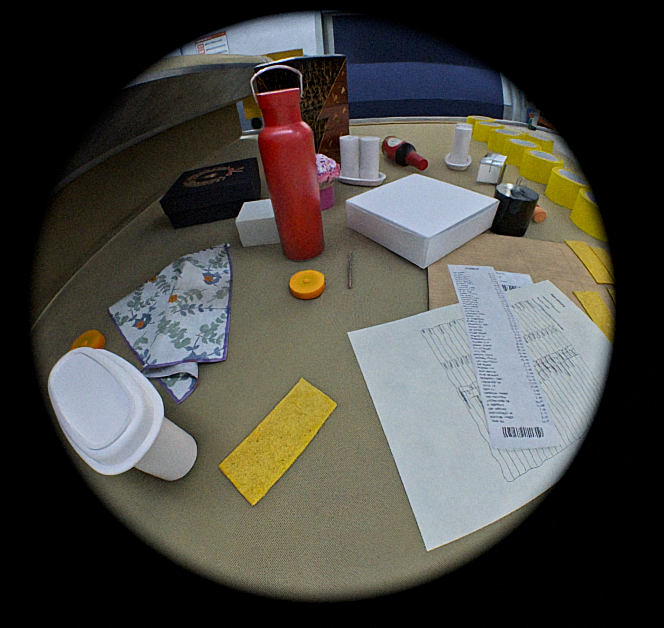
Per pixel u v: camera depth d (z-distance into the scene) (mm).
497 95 1865
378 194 443
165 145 691
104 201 510
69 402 153
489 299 308
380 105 2057
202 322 332
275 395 255
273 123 285
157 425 152
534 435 197
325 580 148
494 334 273
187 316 336
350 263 389
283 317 329
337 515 179
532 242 386
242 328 323
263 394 257
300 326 316
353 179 597
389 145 692
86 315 375
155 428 150
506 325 278
